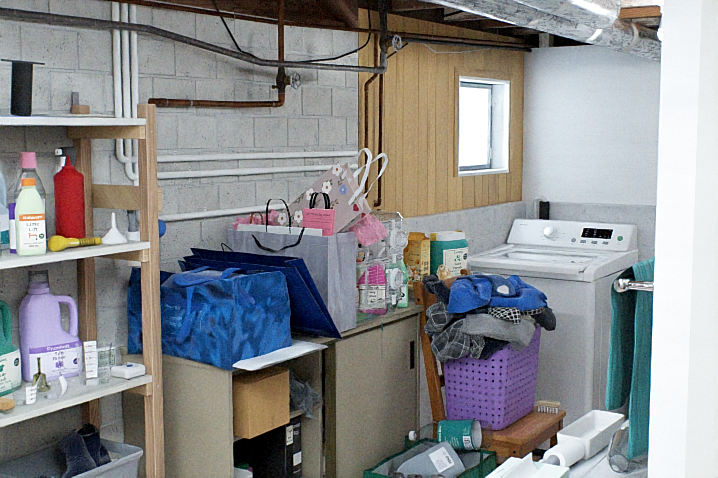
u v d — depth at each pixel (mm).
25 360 2614
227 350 2735
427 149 4598
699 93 1501
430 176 4635
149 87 3048
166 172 3107
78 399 2483
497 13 3162
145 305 2693
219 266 3034
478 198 5086
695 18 1494
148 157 2640
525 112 5501
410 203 4489
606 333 4637
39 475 2616
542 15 3390
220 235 3372
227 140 3374
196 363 2824
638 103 5141
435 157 4667
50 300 2626
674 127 1527
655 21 4886
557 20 3514
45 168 2730
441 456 3444
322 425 3512
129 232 2794
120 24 2854
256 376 2936
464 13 4593
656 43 4482
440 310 3600
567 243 5031
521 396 3747
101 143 2896
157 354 2713
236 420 2911
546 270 4525
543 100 5435
